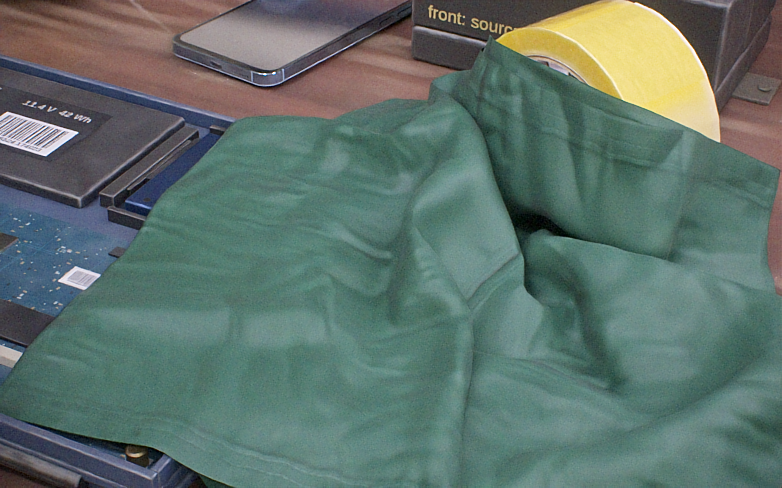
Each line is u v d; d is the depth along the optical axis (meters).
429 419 0.526
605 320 0.583
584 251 0.601
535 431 0.546
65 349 0.559
